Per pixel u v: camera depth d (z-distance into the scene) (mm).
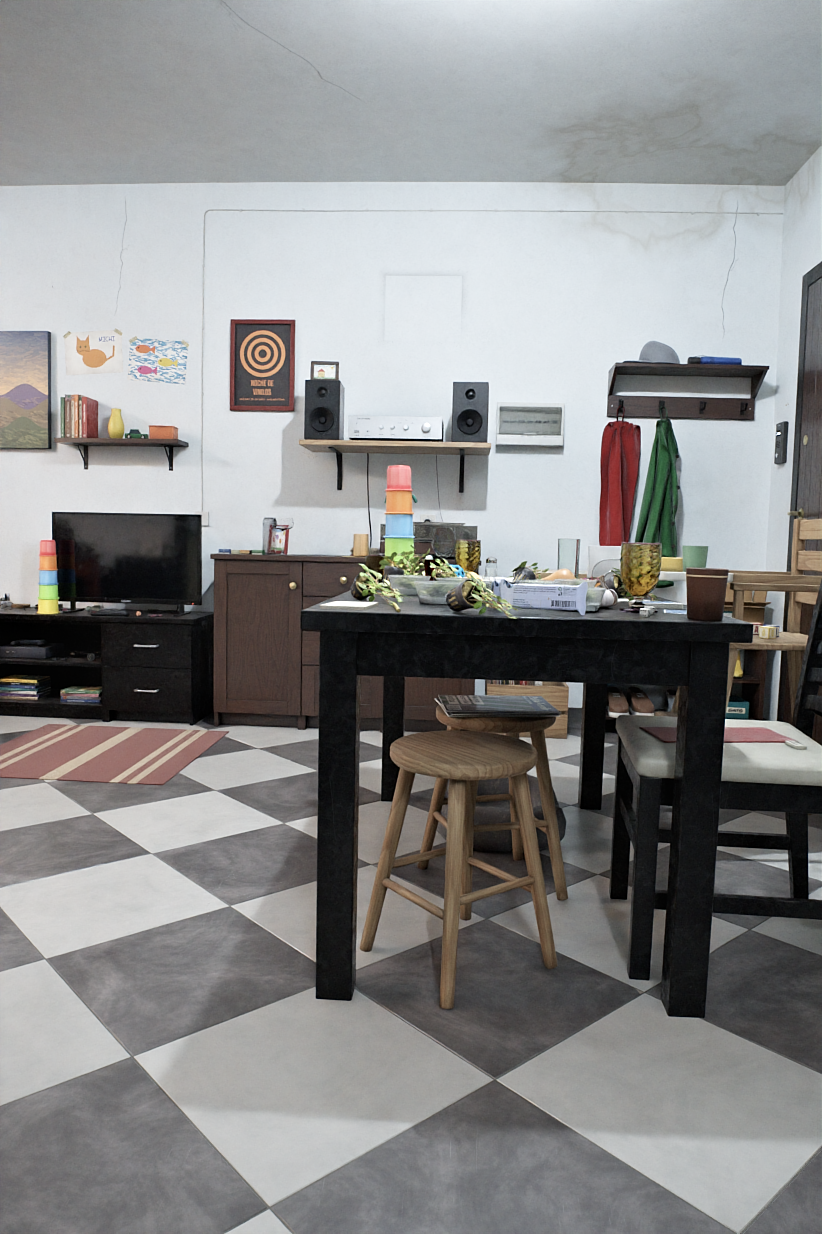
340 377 4168
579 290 4065
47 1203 1095
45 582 3958
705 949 1576
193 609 4316
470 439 3809
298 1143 1229
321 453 4207
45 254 4195
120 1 2685
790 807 1663
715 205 3992
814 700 1955
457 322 4111
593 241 4040
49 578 3962
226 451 4233
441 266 4091
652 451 4001
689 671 1533
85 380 4241
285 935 1890
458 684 3867
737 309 4030
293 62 3038
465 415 3808
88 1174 1151
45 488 4303
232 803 2823
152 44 2931
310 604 3867
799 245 3776
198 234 4143
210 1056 1434
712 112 3309
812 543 3572
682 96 3198
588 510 4158
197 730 3855
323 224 4105
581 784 2849
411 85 3182
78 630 4345
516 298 4085
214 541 4278
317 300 4140
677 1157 1215
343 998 1625
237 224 4128
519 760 1661
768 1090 1372
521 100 3271
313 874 2242
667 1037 1523
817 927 1982
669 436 4006
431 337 4125
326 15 2752
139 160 3874
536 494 4165
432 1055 1456
